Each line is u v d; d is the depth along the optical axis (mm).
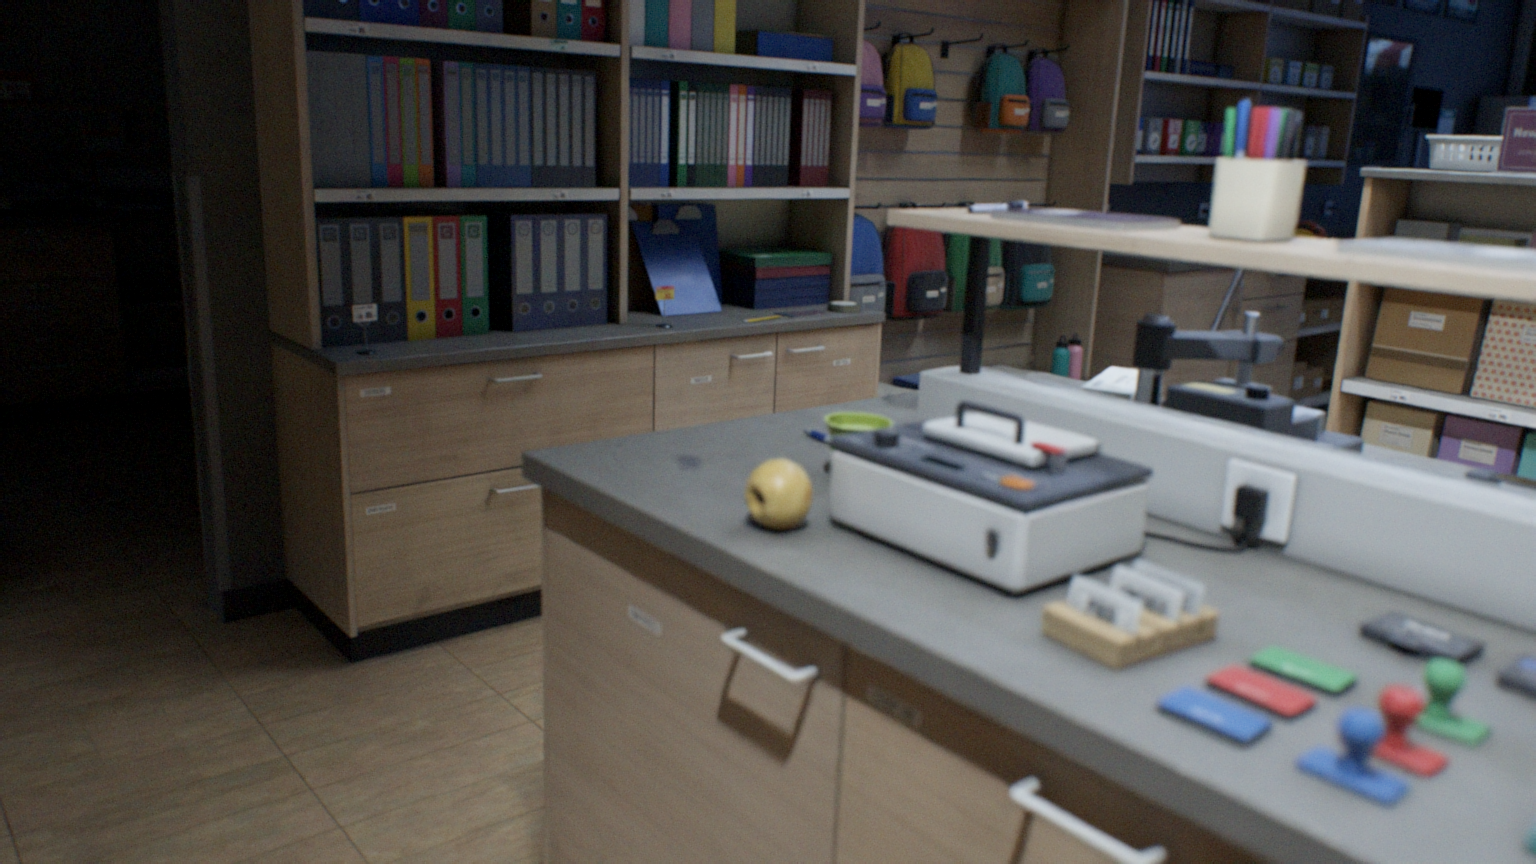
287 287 2999
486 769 2570
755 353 3597
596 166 3453
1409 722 934
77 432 5074
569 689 1748
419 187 3054
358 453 2872
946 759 1149
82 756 2559
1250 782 903
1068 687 1048
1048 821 1058
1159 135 5169
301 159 2802
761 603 1351
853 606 1209
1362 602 1272
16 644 3076
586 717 1717
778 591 1291
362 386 2843
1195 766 923
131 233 5743
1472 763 944
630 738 1625
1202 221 5603
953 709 1133
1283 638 1171
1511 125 2937
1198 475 1480
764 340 3609
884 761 1221
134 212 5263
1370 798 884
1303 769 920
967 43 4535
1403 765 929
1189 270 4997
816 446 1817
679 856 1563
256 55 2958
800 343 3704
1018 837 1089
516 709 2836
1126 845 995
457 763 2589
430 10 2980
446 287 3120
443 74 3034
